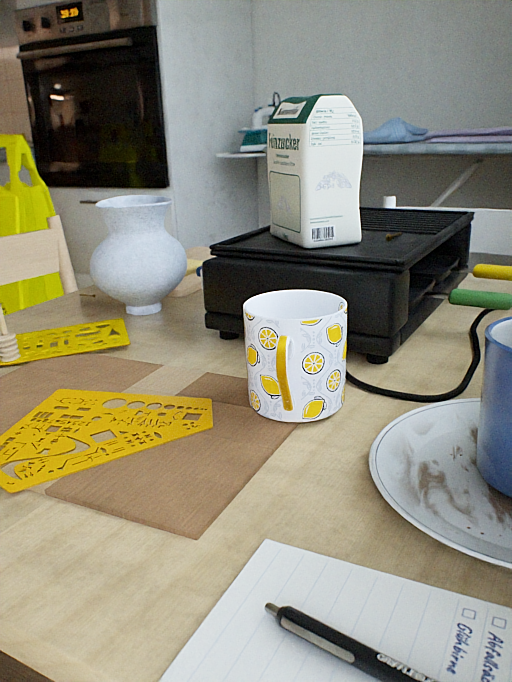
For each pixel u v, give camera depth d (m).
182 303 0.809
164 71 1.897
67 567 0.336
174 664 0.265
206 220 2.205
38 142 2.204
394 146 1.754
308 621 0.273
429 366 0.580
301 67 2.250
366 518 0.367
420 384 0.543
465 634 0.274
